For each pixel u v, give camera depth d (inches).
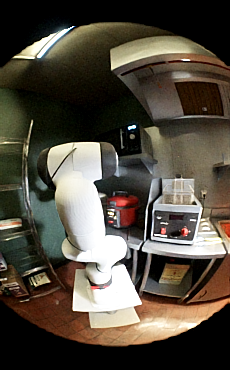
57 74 20.40
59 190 6.91
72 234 7.90
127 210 30.32
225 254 9.25
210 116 20.52
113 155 9.06
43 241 36.19
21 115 24.78
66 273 36.27
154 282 25.19
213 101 16.29
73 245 9.24
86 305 8.54
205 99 17.64
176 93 22.60
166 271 23.25
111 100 49.07
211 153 26.90
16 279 11.08
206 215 28.99
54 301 15.29
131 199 31.33
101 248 11.87
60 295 20.24
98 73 26.16
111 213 30.26
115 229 31.77
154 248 20.00
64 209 6.69
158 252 19.11
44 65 11.40
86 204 7.07
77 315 11.25
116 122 50.70
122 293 12.44
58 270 37.01
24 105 24.00
